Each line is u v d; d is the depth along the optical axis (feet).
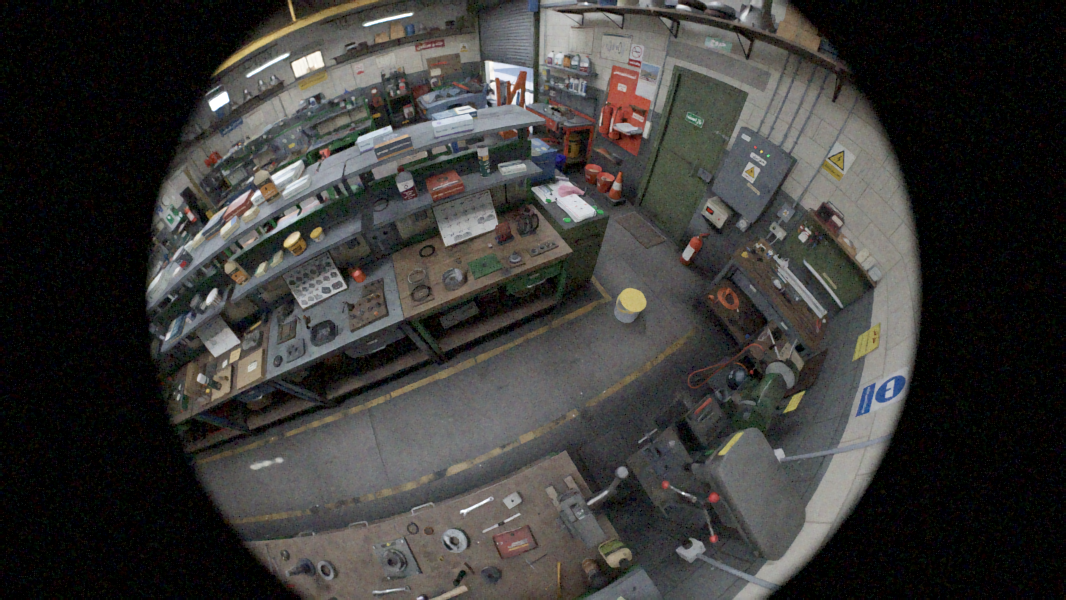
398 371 6.196
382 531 2.451
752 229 6.563
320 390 5.655
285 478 4.358
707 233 8.287
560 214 6.173
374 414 6.043
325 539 2.126
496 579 2.149
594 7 5.749
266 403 4.939
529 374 6.970
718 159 6.655
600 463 5.402
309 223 4.014
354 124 13.427
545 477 3.171
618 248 9.863
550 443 5.870
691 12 3.668
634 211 11.362
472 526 2.687
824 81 2.386
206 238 2.635
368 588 1.768
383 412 6.108
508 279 5.408
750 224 6.567
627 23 6.317
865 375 1.816
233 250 10.398
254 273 3.544
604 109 9.558
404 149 3.626
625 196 11.837
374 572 1.982
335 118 12.248
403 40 14.749
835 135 2.905
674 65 6.049
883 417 1.015
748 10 2.399
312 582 1.517
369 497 4.644
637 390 6.652
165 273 1.965
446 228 5.595
